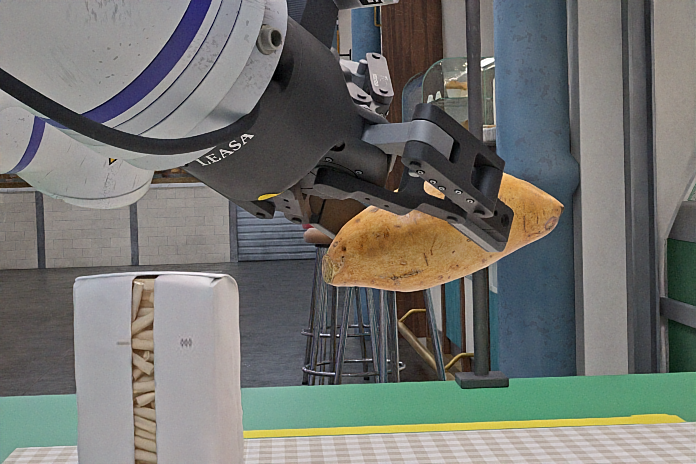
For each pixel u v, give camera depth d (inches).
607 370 125.69
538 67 122.67
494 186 22.93
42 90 18.60
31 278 522.51
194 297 35.55
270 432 57.20
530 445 52.95
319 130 21.49
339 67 22.13
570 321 124.90
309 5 22.70
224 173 21.41
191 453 35.50
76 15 17.67
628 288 124.66
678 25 124.72
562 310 124.09
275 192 21.93
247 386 247.13
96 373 35.92
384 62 31.36
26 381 260.59
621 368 125.77
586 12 124.11
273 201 25.90
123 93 18.80
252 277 497.33
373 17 306.55
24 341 323.80
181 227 581.21
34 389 250.55
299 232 586.00
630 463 49.32
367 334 237.38
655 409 60.06
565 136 124.35
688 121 125.17
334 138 21.75
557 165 122.53
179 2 18.50
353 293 423.23
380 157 22.30
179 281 35.74
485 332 67.79
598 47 124.32
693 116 125.18
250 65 19.75
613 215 125.09
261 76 19.94
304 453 52.63
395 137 21.92
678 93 125.00
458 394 65.41
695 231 116.19
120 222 579.42
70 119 17.42
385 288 25.64
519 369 124.34
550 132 123.14
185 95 19.19
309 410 62.22
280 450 53.32
